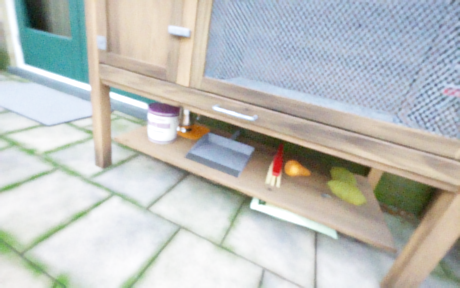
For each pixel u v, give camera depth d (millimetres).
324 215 711
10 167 851
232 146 1034
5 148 956
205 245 686
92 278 539
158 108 941
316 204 759
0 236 595
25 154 942
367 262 740
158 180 946
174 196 870
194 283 573
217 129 1255
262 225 810
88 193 799
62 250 589
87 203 755
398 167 511
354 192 793
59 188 796
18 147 979
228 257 662
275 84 1096
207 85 640
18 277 512
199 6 581
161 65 689
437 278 732
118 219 717
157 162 1076
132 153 1112
